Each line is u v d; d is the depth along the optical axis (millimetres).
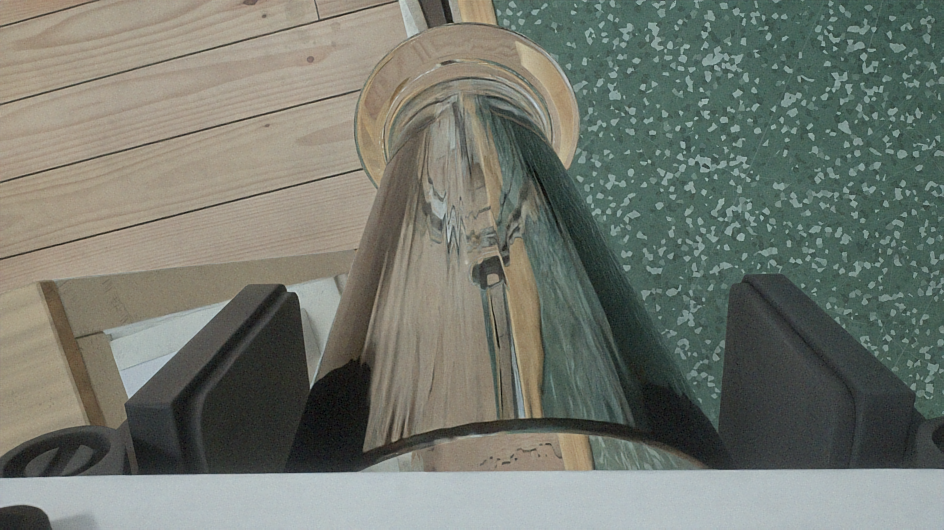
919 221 328
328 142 1246
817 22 326
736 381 105
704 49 328
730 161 330
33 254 1270
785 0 326
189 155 1254
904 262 329
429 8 729
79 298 426
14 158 1264
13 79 1259
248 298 102
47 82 1257
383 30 1235
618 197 332
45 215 1267
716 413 335
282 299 105
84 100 1256
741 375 102
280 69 1243
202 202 1257
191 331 1115
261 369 94
